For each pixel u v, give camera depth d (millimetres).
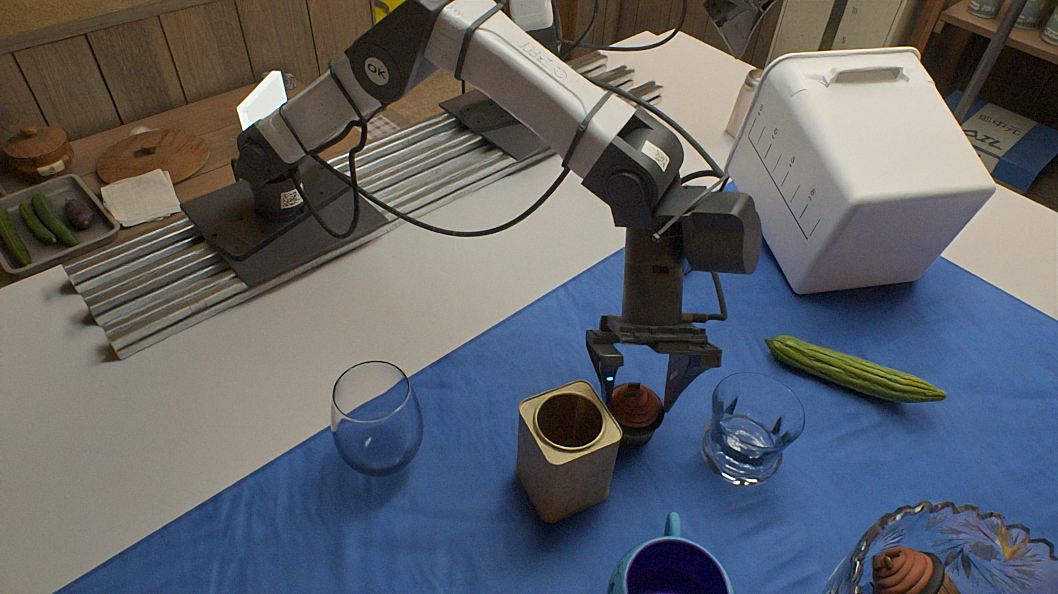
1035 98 1896
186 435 748
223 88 1920
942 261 1003
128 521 679
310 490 710
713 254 631
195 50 1815
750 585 665
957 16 1628
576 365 839
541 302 908
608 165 618
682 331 664
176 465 723
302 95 759
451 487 720
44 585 634
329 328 861
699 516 711
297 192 914
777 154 919
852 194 795
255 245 888
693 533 698
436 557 669
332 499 704
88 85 1696
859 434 790
